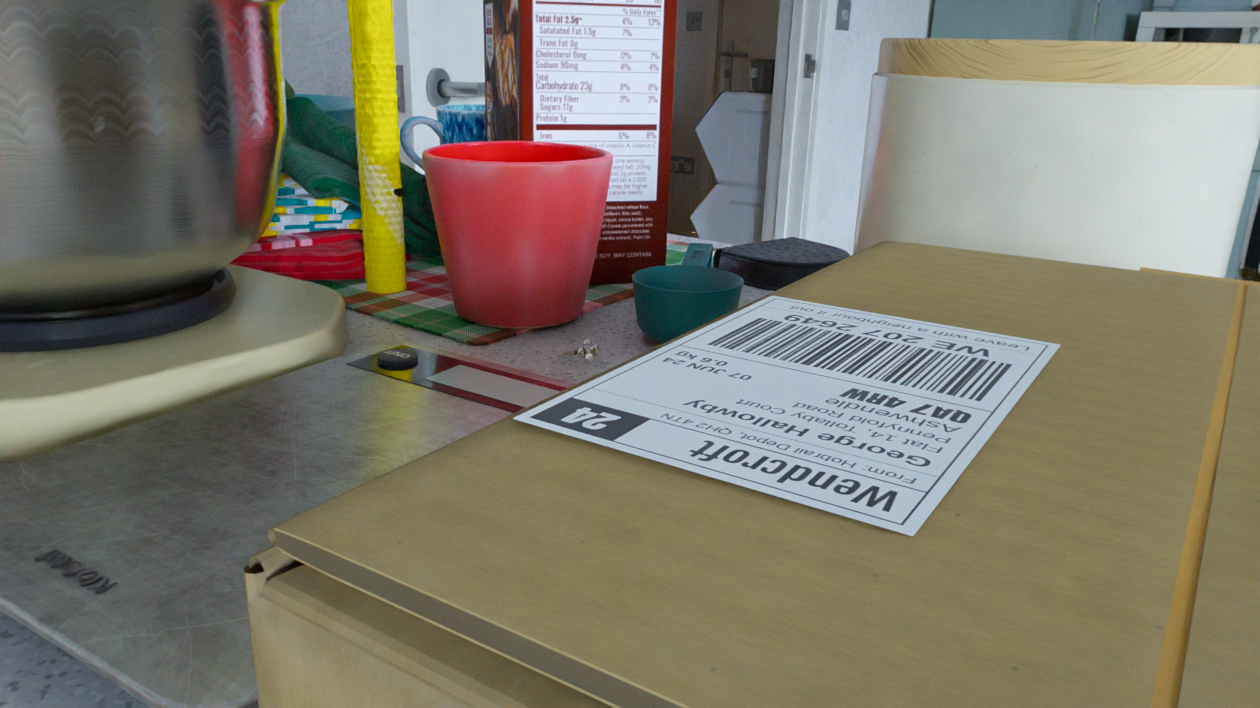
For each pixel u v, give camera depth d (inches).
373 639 4.05
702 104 184.59
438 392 15.06
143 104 14.13
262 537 10.66
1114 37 122.56
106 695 9.45
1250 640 3.80
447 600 3.95
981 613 3.90
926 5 132.17
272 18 16.42
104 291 15.43
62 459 12.44
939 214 13.08
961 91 12.50
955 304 8.63
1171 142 11.84
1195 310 8.54
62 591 9.57
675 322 19.70
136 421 14.64
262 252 23.86
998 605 3.96
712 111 123.90
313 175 24.67
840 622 3.82
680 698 3.37
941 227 13.10
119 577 9.83
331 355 17.46
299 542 4.47
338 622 4.16
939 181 12.99
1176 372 6.89
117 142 14.04
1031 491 4.99
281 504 11.40
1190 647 3.75
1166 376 6.80
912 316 8.22
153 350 15.81
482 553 4.31
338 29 57.66
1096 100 11.73
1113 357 7.20
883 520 4.61
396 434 13.45
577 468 5.19
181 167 14.89
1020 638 3.74
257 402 14.47
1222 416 6.12
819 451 5.38
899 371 6.73
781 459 5.27
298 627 4.33
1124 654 3.65
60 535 10.61
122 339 16.00
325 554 4.37
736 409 5.98
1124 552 4.40
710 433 5.60
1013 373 6.73
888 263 10.23
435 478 5.06
